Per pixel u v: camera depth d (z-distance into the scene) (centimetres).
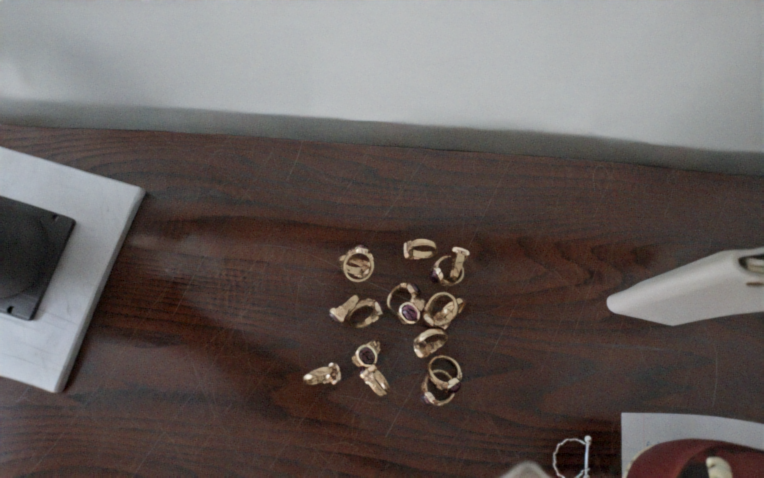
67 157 32.5
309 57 27.3
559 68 26.3
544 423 26.8
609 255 30.0
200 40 26.4
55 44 27.2
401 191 31.5
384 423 26.9
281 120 34.7
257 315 28.9
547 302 29.1
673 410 26.9
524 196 31.3
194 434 26.8
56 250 28.9
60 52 28.0
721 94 26.7
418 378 27.7
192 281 29.6
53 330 27.7
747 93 26.6
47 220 29.6
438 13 23.1
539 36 24.0
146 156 32.4
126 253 30.2
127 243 30.5
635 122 30.8
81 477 26.0
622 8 21.2
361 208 31.1
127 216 30.1
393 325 28.7
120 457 26.3
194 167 32.1
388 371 27.8
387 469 26.2
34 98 33.7
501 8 22.3
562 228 30.6
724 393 27.2
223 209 31.2
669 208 31.0
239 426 26.9
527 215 30.9
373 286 29.5
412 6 22.8
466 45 25.2
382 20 23.9
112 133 33.1
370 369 26.1
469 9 22.6
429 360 28.0
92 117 36.1
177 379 27.8
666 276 23.0
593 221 30.7
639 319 28.7
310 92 30.9
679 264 29.7
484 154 32.3
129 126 37.4
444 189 31.5
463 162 32.1
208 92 31.8
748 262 17.8
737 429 26.5
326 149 32.5
